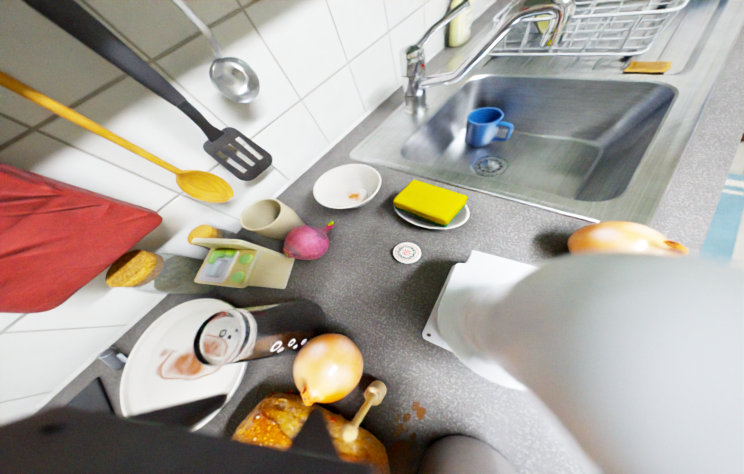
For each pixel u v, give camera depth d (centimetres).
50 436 7.4
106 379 36.1
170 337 36.7
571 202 32.8
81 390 35.6
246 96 31.3
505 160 58.4
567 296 6.3
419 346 28.1
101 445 7.2
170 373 33.5
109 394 34.7
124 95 25.7
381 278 33.9
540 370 6.5
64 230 23.5
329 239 40.0
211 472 6.5
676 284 5.1
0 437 7.2
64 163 25.0
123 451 7.0
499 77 53.0
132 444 7.3
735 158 111.0
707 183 29.9
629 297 5.3
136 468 6.5
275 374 30.4
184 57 27.6
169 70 27.3
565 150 55.8
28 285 23.0
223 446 7.6
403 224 37.9
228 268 30.3
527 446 21.6
